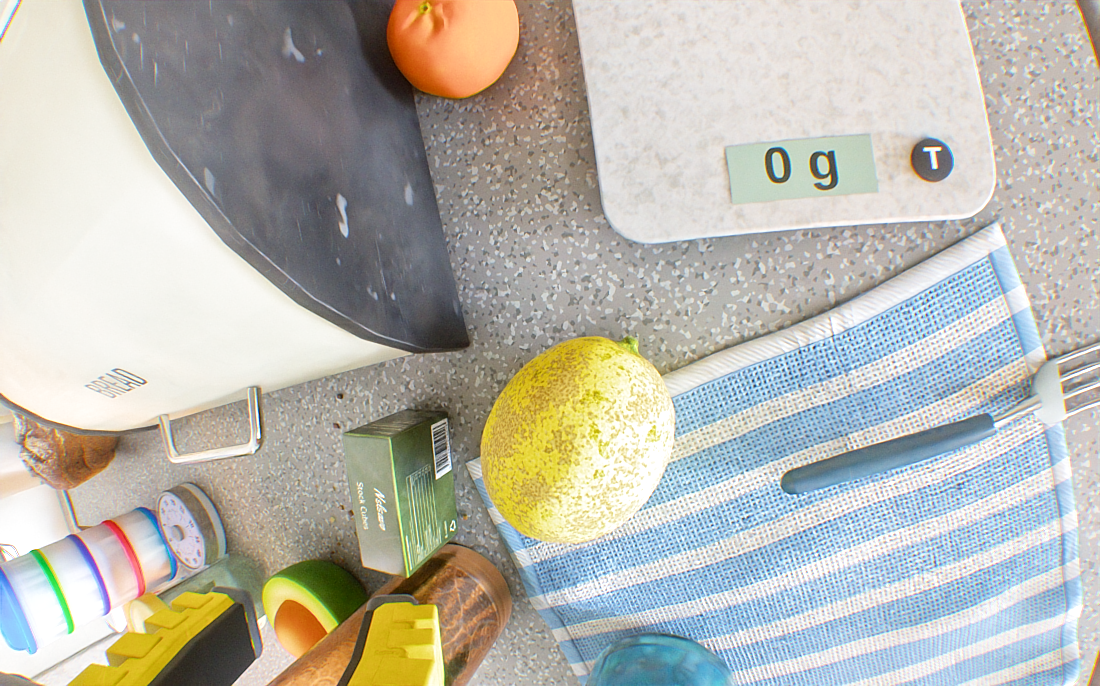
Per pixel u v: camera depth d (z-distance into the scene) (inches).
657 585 9.34
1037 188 5.55
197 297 6.19
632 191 7.53
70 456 14.33
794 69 6.21
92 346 7.45
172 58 4.10
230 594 4.42
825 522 7.88
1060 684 6.10
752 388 8.03
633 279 8.49
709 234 7.25
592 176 8.38
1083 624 6.06
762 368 7.90
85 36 3.58
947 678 7.32
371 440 8.52
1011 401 6.32
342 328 6.83
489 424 7.61
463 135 9.09
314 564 11.39
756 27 6.25
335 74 6.86
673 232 7.43
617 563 9.56
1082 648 6.08
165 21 3.97
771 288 7.66
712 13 6.44
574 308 8.97
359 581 12.48
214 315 6.57
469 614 9.03
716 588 8.87
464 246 9.53
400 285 7.85
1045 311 5.87
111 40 3.41
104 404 10.10
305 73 6.19
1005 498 6.57
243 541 14.28
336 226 6.55
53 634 10.62
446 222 9.57
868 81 5.83
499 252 9.29
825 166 6.36
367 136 7.52
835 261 7.18
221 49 4.75
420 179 8.98
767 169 6.70
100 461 15.80
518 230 9.07
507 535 10.35
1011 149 5.61
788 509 8.15
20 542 19.46
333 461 11.92
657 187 7.38
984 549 6.83
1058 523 6.15
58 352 7.75
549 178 8.66
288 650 10.41
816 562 8.02
